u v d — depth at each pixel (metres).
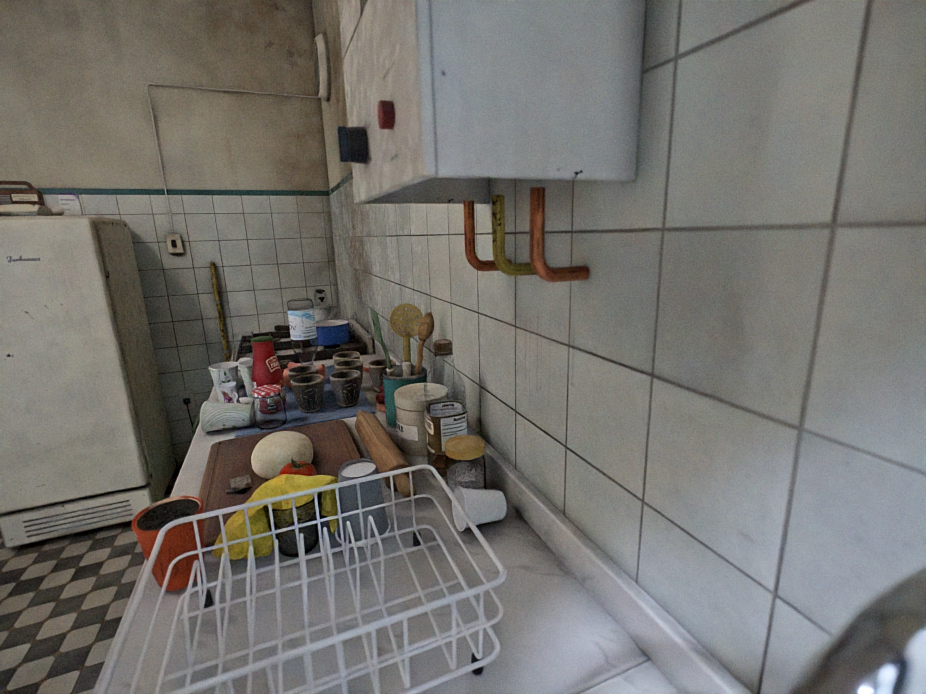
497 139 0.400
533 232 0.518
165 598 0.615
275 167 2.664
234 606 0.599
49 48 2.189
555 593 0.606
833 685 0.130
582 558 0.611
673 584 0.485
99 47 2.257
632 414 0.514
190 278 2.609
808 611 0.355
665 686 0.479
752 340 0.372
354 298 2.325
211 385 2.769
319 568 0.663
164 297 2.579
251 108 2.557
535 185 0.643
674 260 0.435
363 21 0.514
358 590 0.549
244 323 2.768
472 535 0.726
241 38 2.472
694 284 0.417
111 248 2.081
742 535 0.401
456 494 0.769
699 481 0.438
